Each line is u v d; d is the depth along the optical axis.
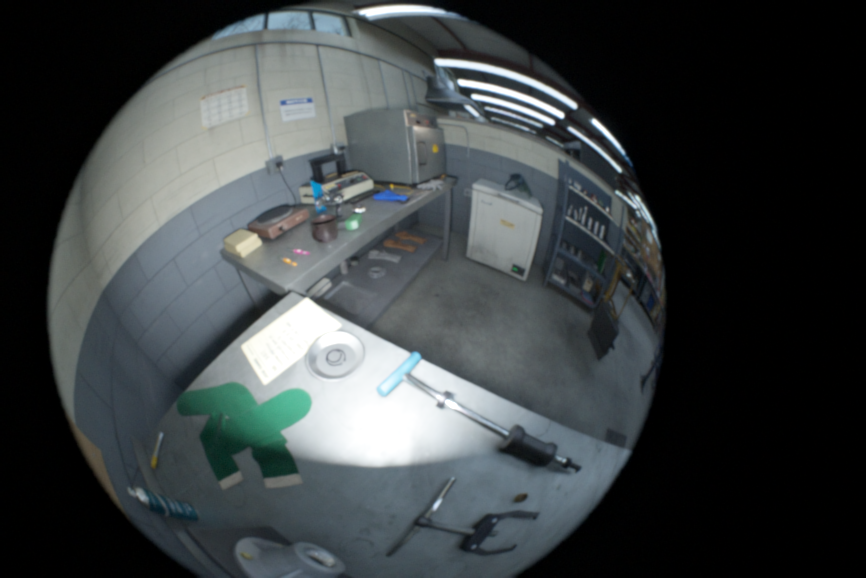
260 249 0.913
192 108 0.387
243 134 0.784
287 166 1.144
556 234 1.523
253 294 1.248
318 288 1.629
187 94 0.262
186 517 0.117
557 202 1.276
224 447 0.300
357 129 1.198
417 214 2.784
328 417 0.361
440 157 1.395
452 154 1.887
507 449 0.229
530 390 1.059
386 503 0.233
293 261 0.783
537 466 0.190
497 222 1.640
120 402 0.273
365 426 0.342
